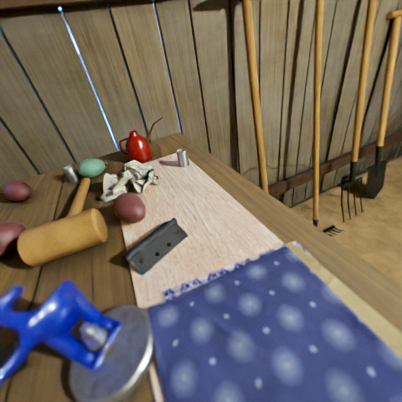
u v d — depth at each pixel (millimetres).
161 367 222
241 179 512
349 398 186
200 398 199
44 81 698
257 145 991
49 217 511
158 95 860
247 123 1099
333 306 245
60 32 662
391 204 1524
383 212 1473
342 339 219
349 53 1164
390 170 1854
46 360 253
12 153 752
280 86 1078
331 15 1013
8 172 774
